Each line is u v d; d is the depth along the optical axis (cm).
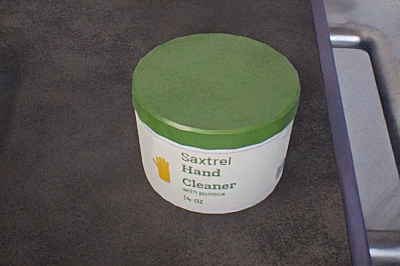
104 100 55.3
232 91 46.0
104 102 55.2
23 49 59.9
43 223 46.5
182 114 44.3
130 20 63.1
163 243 45.5
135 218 46.9
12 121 53.5
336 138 53.3
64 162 50.5
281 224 46.7
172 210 47.5
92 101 55.2
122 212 47.3
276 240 45.8
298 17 63.8
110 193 48.5
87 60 58.9
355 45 73.0
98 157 50.9
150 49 60.1
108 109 54.6
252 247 45.4
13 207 47.5
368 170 101.0
